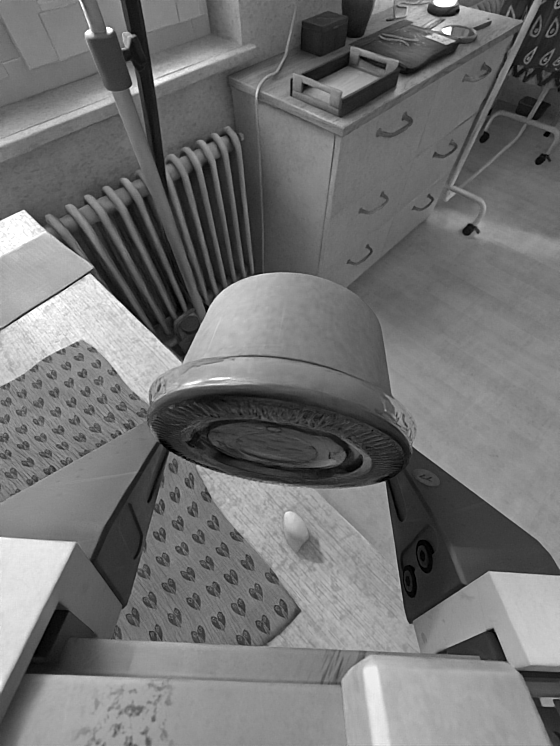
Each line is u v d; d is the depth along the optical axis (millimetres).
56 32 672
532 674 57
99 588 67
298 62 899
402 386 1258
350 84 813
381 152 932
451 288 1502
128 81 416
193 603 286
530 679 58
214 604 286
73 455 351
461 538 77
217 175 912
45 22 652
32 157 686
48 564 53
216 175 910
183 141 901
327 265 1141
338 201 927
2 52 649
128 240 908
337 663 59
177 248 649
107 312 447
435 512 84
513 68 1564
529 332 1379
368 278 1535
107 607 72
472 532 79
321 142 804
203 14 842
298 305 79
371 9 931
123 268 957
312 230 1035
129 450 92
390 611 283
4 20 614
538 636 54
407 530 94
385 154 956
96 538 66
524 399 1229
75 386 391
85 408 377
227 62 828
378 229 1278
